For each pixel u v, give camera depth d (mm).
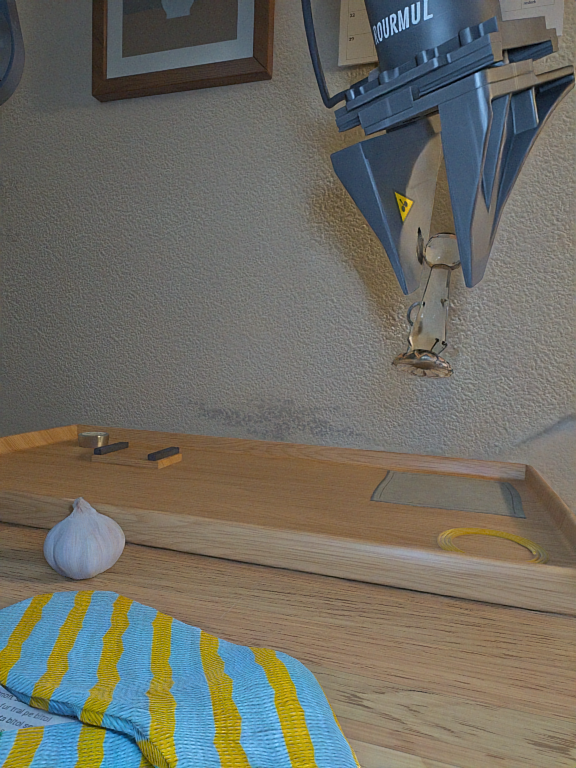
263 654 230
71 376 872
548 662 262
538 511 503
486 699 232
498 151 220
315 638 277
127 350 836
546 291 647
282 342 756
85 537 326
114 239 833
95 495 504
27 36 863
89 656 240
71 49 839
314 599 321
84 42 830
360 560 345
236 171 763
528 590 314
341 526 438
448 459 652
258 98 747
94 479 566
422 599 326
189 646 251
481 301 670
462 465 647
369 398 721
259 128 749
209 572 355
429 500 526
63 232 862
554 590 309
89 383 862
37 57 859
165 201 801
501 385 668
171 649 248
